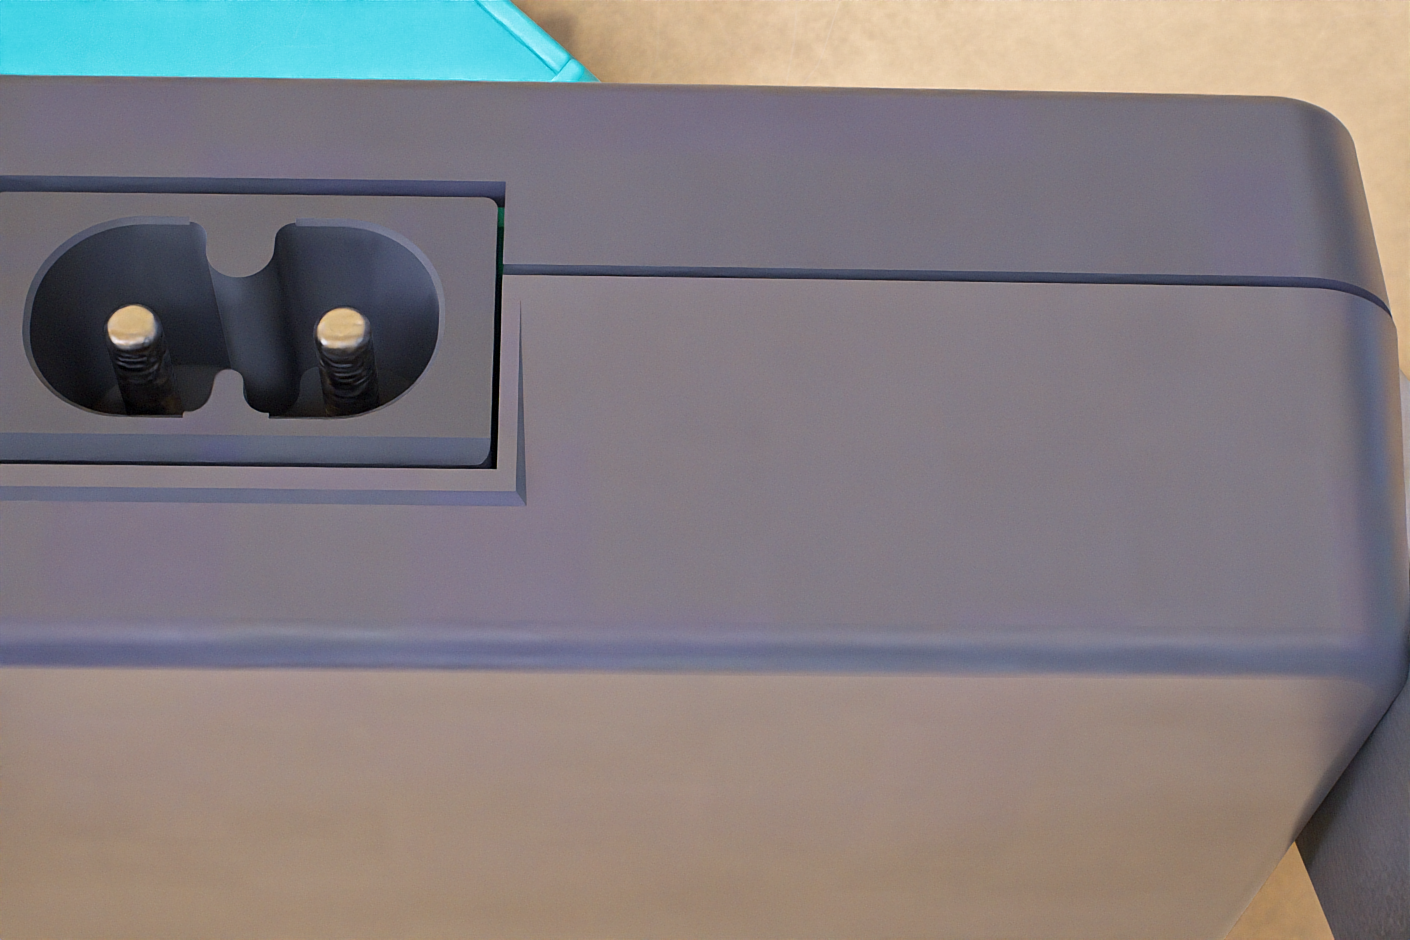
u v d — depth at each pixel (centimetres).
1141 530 10.6
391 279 11.3
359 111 11.3
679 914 13.0
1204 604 10.5
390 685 10.5
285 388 11.8
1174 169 11.3
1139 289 11.0
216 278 10.9
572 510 10.5
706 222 11.1
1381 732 11.2
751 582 10.4
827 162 11.3
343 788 11.5
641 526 10.5
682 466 10.6
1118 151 11.4
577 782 11.4
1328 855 12.5
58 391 11.3
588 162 11.2
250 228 11.0
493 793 11.5
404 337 11.7
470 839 12.1
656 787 11.5
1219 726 10.9
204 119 11.2
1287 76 22.1
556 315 10.8
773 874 12.5
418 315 11.4
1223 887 12.8
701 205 11.1
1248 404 10.8
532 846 12.1
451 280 10.9
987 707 10.7
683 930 13.3
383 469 10.5
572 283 10.9
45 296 10.9
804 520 10.5
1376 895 11.5
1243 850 12.3
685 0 24.6
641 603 10.4
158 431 10.5
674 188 11.2
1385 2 21.9
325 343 10.8
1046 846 12.2
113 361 10.9
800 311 10.9
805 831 12.0
